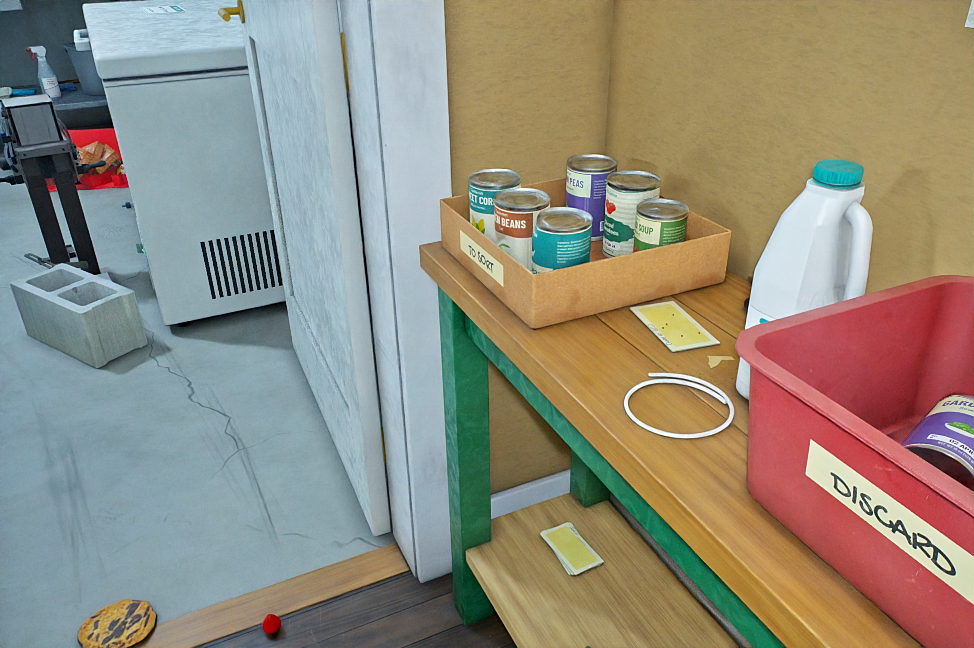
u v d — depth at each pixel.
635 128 1.296
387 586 1.640
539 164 1.349
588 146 1.375
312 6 1.219
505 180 1.134
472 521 1.428
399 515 1.662
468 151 1.281
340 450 1.965
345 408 1.784
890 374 0.759
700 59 1.120
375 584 1.646
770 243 0.768
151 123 2.284
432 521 1.580
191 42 2.345
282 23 1.482
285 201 2.044
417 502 1.540
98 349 2.394
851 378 0.736
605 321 0.999
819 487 0.615
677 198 1.236
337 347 1.755
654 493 0.742
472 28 1.195
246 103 2.370
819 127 0.957
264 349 2.496
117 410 2.216
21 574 1.692
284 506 1.858
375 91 1.173
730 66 1.070
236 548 1.743
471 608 1.530
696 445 0.775
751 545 0.658
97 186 3.880
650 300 1.047
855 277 0.740
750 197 1.089
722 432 0.793
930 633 0.555
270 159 2.093
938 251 0.851
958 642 0.534
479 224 1.143
